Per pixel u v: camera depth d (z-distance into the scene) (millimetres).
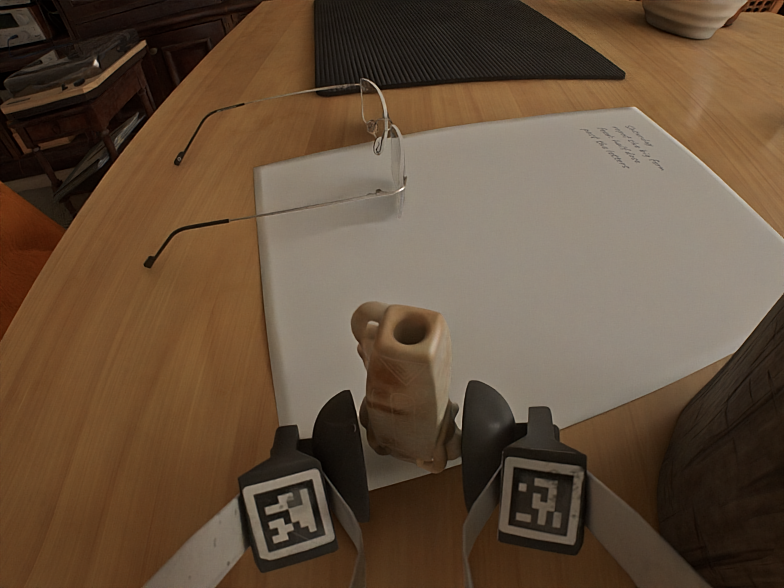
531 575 119
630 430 147
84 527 131
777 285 184
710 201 229
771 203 228
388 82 333
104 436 156
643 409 152
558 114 297
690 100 324
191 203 252
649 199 231
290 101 333
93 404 166
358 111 311
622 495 132
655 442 142
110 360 181
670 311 179
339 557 127
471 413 112
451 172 253
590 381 161
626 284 191
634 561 62
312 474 95
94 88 1073
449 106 309
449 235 218
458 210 229
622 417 151
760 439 80
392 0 527
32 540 127
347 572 124
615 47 407
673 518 113
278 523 89
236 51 441
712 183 241
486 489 90
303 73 372
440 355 96
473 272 201
